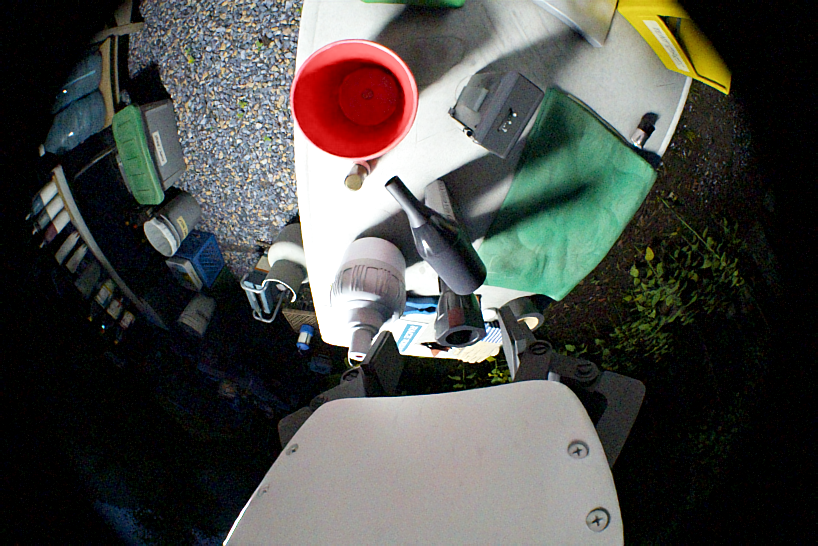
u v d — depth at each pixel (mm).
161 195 699
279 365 3425
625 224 259
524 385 56
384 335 135
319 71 134
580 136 199
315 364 2215
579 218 298
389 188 154
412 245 373
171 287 1315
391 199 310
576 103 169
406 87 148
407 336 619
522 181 266
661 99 103
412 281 442
